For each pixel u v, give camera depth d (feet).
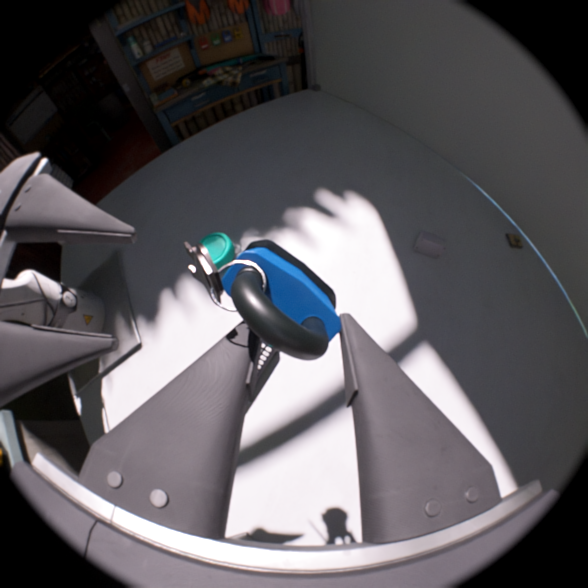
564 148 0.626
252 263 0.255
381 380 0.211
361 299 1.372
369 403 0.190
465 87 1.047
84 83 6.873
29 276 0.849
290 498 0.982
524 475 0.724
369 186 1.698
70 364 0.185
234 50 3.509
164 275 1.603
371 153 1.857
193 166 2.073
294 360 1.286
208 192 1.873
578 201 0.719
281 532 0.888
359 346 0.256
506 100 0.825
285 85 3.963
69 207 0.230
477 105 1.081
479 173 1.515
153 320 1.477
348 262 1.471
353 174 1.764
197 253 0.243
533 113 0.696
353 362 0.240
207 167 2.026
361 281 1.414
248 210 1.727
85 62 5.337
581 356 0.904
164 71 3.155
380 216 1.579
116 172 6.790
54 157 5.442
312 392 1.209
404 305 1.325
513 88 0.700
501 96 0.838
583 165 0.539
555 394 0.886
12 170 0.176
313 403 1.186
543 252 1.253
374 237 1.519
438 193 1.618
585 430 0.630
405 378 0.213
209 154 2.117
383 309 1.333
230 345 0.245
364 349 0.252
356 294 1.387
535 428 0.846
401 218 1.556
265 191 1.785
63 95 6.155
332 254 1.504
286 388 1.232
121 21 1.535
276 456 1.090
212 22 2.648
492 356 1.118
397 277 1.395
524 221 1.323
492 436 0.926
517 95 0.713
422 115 1.635
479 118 1.153
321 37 1.704
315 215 1.637
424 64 1.173
